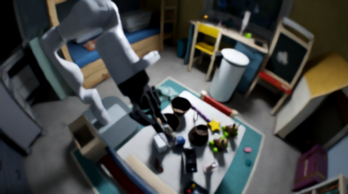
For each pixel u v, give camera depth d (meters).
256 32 1.402
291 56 0.968
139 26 2.027
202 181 0.484
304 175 0.570
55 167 0.793
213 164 0.461
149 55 0.230
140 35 1.821
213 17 1.649
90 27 0.209
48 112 1.220
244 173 0.884
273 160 0.931
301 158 0.787
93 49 1.405
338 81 0.384
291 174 0.759
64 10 1.368
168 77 1.784
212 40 2.006
